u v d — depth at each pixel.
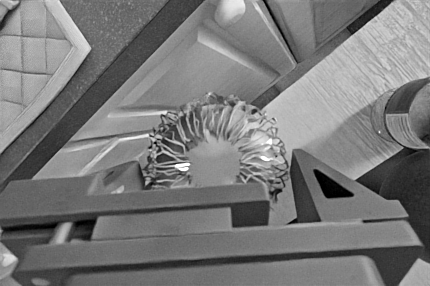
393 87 0.303
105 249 0.074
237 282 0.069
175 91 0.436
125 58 0.237
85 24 0.233
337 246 0.070
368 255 0.072
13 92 0.263
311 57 1.018
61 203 0.087
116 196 0.088
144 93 0.371
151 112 0.460
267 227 0.085
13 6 0.237
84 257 0.072
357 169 0.326
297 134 0.343
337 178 0.121
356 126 0.320
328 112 0.328
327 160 0.336
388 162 0.314
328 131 0.331
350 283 0.066
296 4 0.433
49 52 0.242
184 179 0.131
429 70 0.290
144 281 0.070
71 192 0.091
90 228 0.092
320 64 0.323
